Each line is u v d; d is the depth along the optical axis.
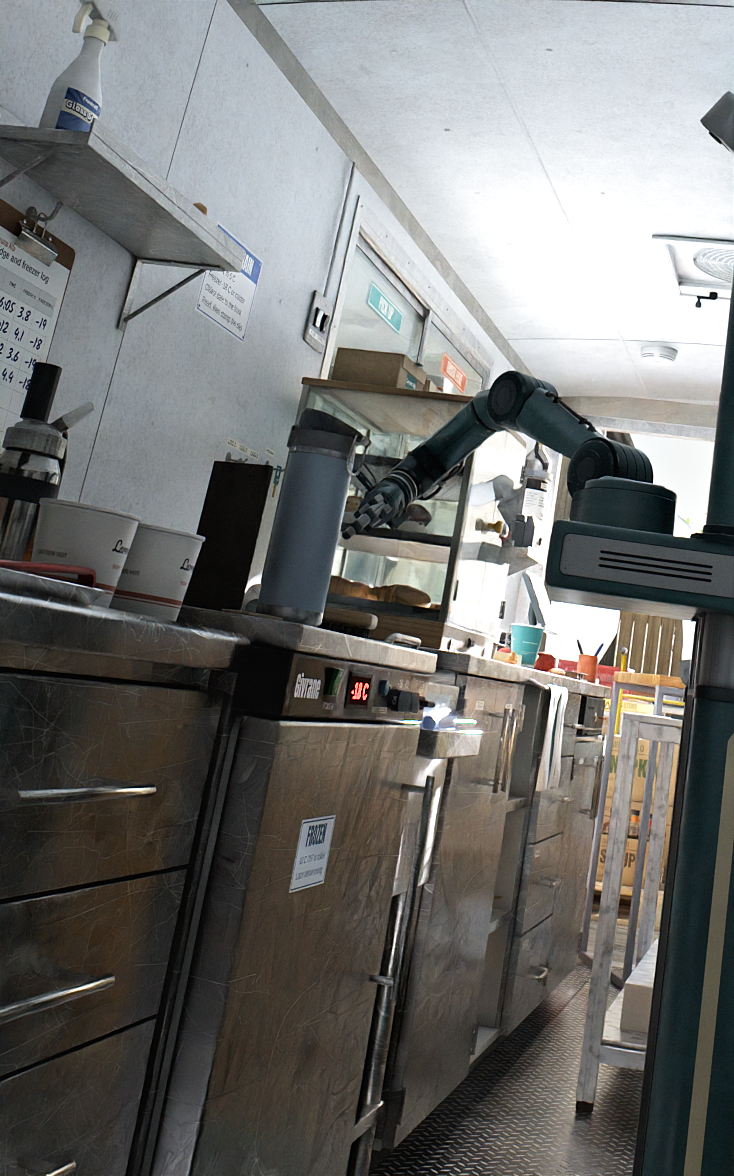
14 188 1.893
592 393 5.561
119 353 2.208
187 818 1.316
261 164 2.711
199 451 2.515
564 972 3.928
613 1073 3.297
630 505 1.789
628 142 3.154
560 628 8.599
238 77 2.581
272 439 2.849
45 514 1.233
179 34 2.341
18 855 1.025
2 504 1.604
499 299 4.387
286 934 1.461
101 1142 1.165
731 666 1.679
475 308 4.390
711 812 1.599
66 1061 1.103
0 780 0.998
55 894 1.082
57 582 1.055
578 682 3.829
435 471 2.242
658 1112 1.478
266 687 1.429
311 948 1.541
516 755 3.430
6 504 1.604
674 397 5.541
